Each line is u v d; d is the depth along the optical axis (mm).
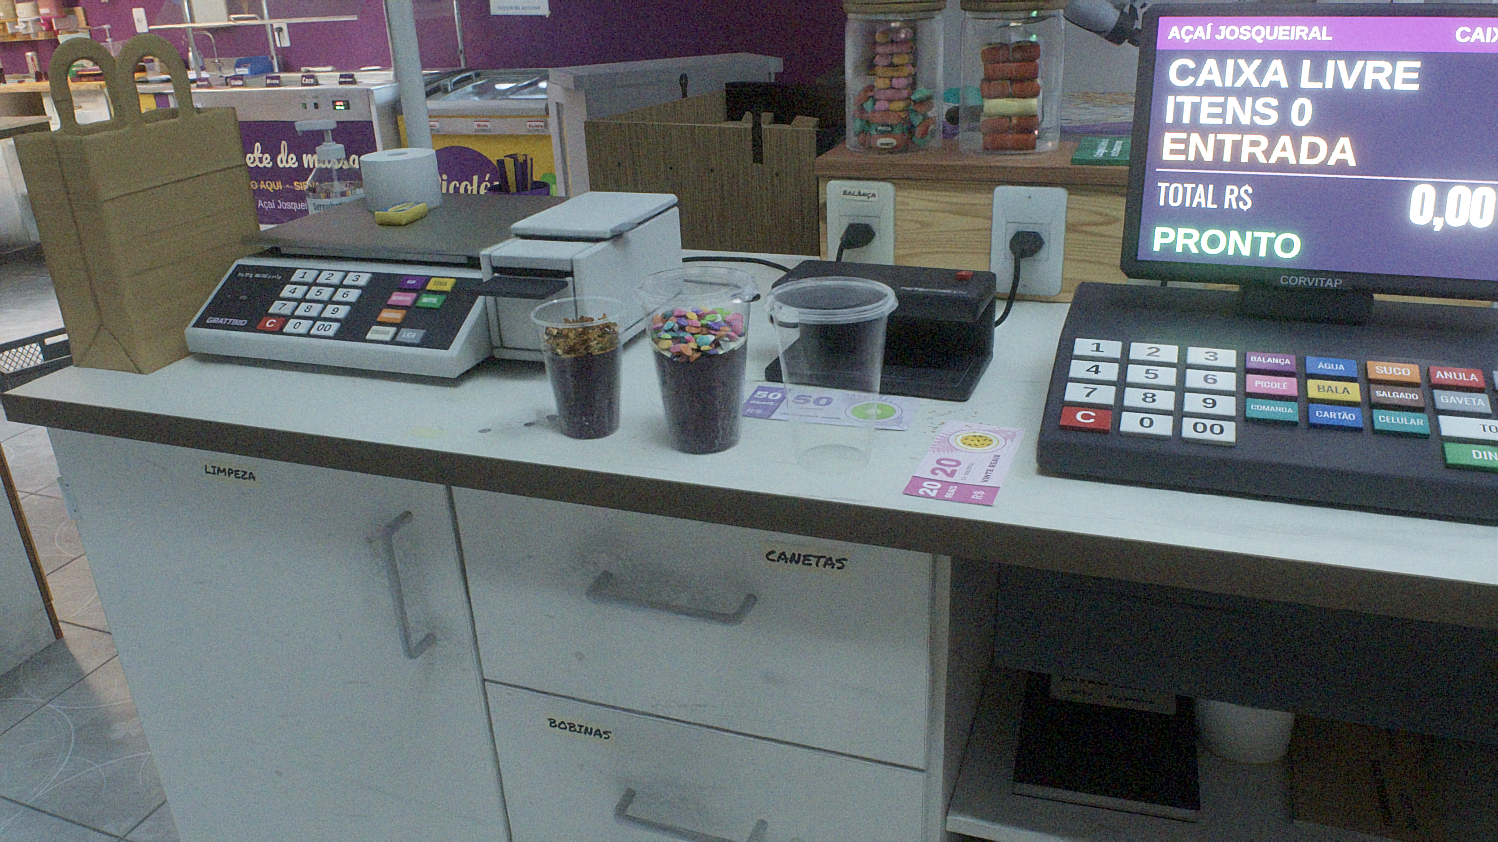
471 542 960
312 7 5135
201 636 1151
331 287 1121
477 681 1026
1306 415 783
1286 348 843
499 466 886
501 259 1026
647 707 963
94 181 1039
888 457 858
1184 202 902
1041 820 932
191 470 1055
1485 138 819
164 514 1095
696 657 921
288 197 4646
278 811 1227
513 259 1022
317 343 1074
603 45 4708
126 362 1122
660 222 1144
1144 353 855
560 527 918
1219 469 766
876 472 835
